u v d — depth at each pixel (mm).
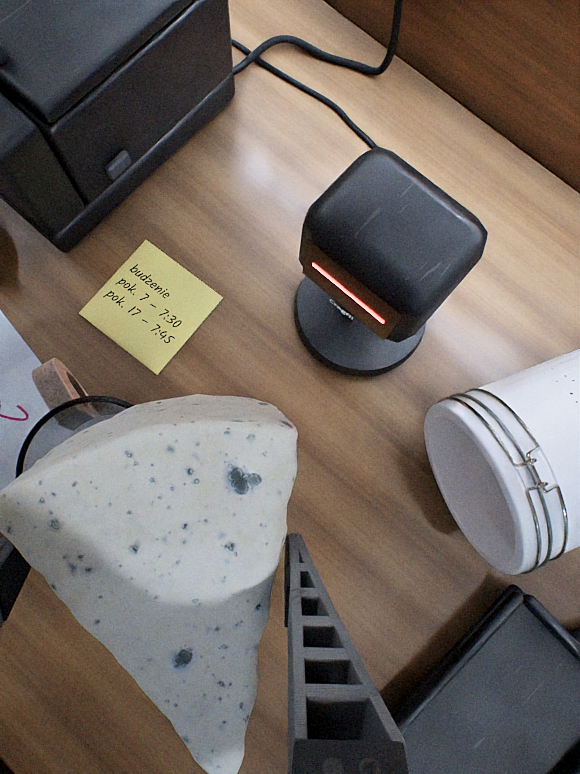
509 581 396
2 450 402
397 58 486
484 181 463
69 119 338
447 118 475
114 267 435
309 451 410
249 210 450
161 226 444
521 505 292
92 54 327
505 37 406
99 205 419
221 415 176
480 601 392
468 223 284
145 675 162
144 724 368
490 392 329
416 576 394
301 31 488
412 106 476
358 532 399
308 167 460
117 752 364
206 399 207
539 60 402
